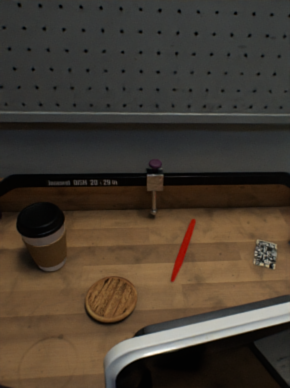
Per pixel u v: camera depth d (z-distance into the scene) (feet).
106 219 2.016
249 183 1.889
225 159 1.984
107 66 1.518
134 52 1.487
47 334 1.452
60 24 1.388
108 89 1.641
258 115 1.735
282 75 1.616
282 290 1.690
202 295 1.643
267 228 2.028
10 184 1.753
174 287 1.670
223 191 2.056
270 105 1.717
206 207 2.136
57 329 1.472
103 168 1.952
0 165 1.879
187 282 1.697
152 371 0.846
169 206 2.102
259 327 0.896
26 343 1.417
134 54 1.493
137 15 1.390
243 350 0.922
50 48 1.447
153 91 1.614
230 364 0.940
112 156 1.902
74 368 1.350
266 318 0.903
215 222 2.045
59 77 1.532
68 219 2.000
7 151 1.823
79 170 1.947
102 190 1.970
